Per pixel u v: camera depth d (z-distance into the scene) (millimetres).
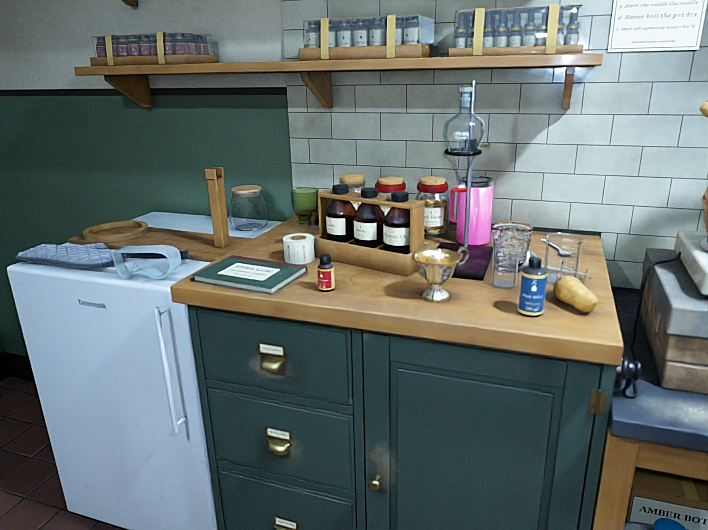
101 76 1806
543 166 1425
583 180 1404
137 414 1414
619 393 994
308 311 1062
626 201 1386
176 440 1396
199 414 1343
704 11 1203
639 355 1121
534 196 1458
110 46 1529
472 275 1154
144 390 1375
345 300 1068
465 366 1026
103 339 1364
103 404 1447
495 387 1021
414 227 1166
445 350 1029
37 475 1885
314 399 1175
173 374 1322
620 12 1256
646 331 1191
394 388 1102
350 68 1291
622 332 1218
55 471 1903
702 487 1350
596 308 1011
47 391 1509
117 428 1460
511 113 1409
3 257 2258
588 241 1393
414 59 1236
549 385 981
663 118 1299
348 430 1167
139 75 1708
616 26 1267
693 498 1316
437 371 1056
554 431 1014
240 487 1340
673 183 1337
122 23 1715
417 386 1078
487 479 1094
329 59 1321
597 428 977
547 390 992
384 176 1484
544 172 1429
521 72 1370
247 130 1689
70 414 1508
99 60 1553
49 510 1733
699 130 1283
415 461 1140
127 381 1385
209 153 1762
